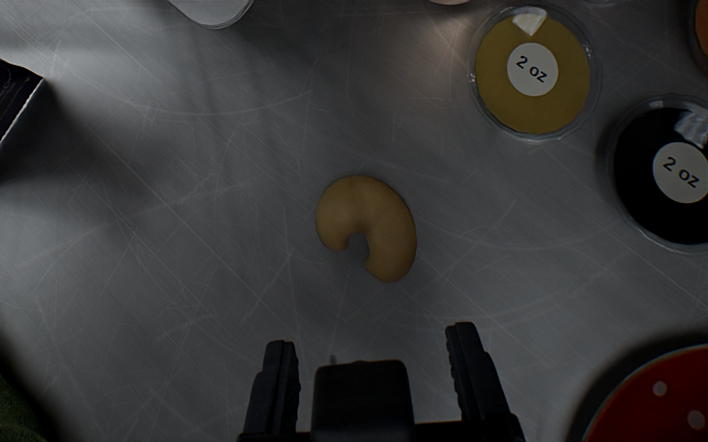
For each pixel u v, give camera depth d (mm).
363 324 378
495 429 191
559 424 342
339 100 416
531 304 360
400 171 395
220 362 393
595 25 389
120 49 465
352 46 423
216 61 444
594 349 347
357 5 429
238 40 444
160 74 452
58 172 452
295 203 406
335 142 409
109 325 416
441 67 405
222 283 405
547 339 353
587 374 345
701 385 320
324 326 383
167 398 395
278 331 389
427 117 399
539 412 346
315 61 426
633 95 374
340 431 174
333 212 375
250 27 444
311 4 437
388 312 377
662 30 379
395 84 409
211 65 444
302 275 394
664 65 374
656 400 322
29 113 470
